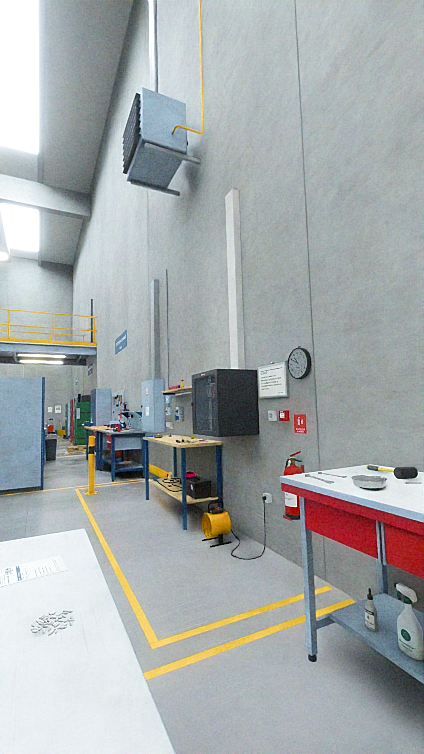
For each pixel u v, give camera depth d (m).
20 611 0.669
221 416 3.212
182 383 4.862
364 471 1.986
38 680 0.494
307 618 1.799
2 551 0.966
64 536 1.070
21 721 0.429
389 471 1.868
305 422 2.789
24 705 0.453
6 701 0.460
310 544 1.826
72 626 0.617
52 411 22.038
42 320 22.259
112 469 6.525
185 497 3.805
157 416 5.806
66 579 0.793
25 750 0.392
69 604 0.689
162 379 5.901
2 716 0.437
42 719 0.431
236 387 3.309
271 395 3.171
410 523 1.243
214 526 3.285
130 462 7.253
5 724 0.425
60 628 0.608
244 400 3.334
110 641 0.574
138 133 4.482
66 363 15.538
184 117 4.637
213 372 3.292
